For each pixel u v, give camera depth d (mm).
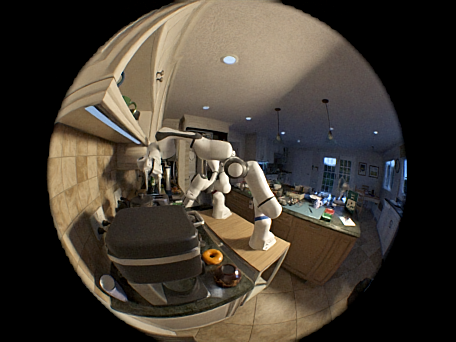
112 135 331
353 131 1404
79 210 120
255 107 1872
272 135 4012
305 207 1098
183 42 413
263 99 1522
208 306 197
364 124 848
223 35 389
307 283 654
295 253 932
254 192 624
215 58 701
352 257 624
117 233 125
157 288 166
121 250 105
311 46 259
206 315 225
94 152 260
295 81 871
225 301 230
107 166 419
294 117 1979
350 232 455
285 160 5679
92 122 129
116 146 542
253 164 589
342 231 526
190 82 1113
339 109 996
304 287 633
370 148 1614
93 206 232
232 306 317
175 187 1652
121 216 183
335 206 1007
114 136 358
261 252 638
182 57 617
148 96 442
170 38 177
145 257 132
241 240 782
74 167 113
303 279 769
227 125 3048
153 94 439
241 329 249
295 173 5513
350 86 402
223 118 2642
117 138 413
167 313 115
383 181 1088
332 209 941
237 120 2743
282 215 1155
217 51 598
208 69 880
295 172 5511
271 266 1153
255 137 3908
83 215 139
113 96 79
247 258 589
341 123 1394
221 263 442
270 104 1653
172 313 124
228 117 2555
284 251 653
